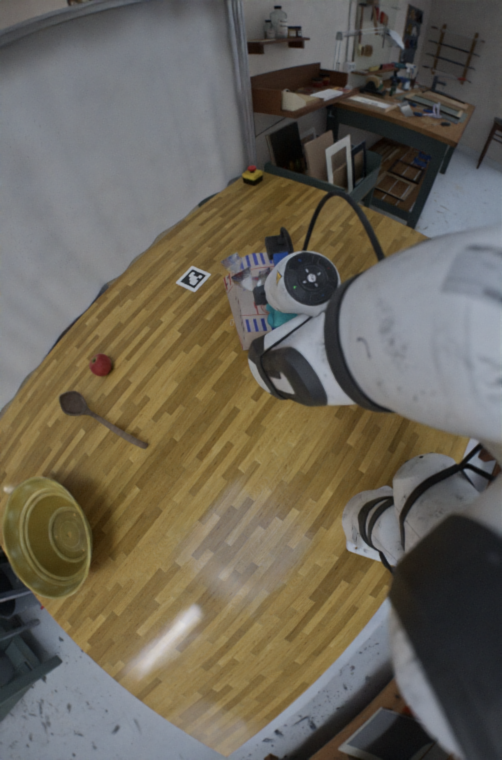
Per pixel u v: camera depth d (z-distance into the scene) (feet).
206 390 2.537
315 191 3.619
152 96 2.007
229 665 1.564
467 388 0.259
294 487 2.152
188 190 3.350
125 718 2.515
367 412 2.340
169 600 1.829
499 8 2.893
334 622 1.672
